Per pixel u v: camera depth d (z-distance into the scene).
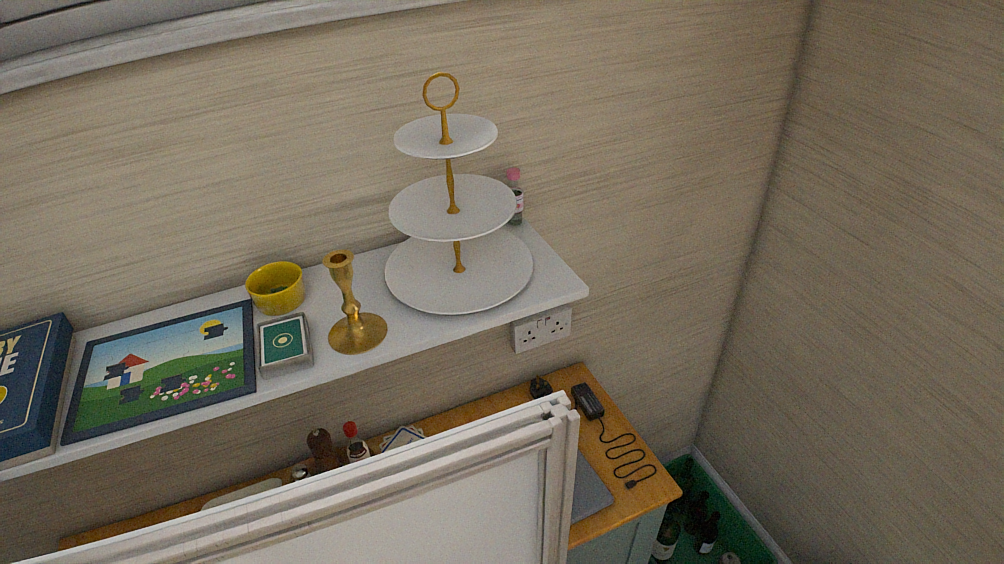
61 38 0.708
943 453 1.048
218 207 0.848
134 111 0.725
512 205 0.830
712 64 1.069
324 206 0.918
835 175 1.153
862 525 1.305
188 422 0.710
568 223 1.153
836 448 1.340
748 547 1.655
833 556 1.426
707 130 1.162
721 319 1.595
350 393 1.177
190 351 0.798
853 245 1.156
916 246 1.014
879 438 1.204
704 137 1.169
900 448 1.153
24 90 0.652
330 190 0.906
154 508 1.141
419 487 0.482
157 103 0.732
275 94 0.790
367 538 0.550
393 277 0.895
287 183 0.871
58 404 0.712
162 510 1.136
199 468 1.128
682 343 1.582
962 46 0.824
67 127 0.699
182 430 1.056
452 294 0.864
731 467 1.799
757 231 1.423
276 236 0.913
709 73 1.079
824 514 1.430
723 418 1.776
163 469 1.091
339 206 0.928
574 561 1.170
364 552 0.563
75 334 0.848
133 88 0.709
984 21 0.774
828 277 1.244
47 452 0.653
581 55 0.949
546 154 1.035
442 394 1.295
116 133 0.730
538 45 0.908
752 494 1.723
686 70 1.053
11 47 0.685
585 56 0.953
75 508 1.055
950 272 0.958
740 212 1.358
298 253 0.947
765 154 1.277
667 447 1.922
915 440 1.110
